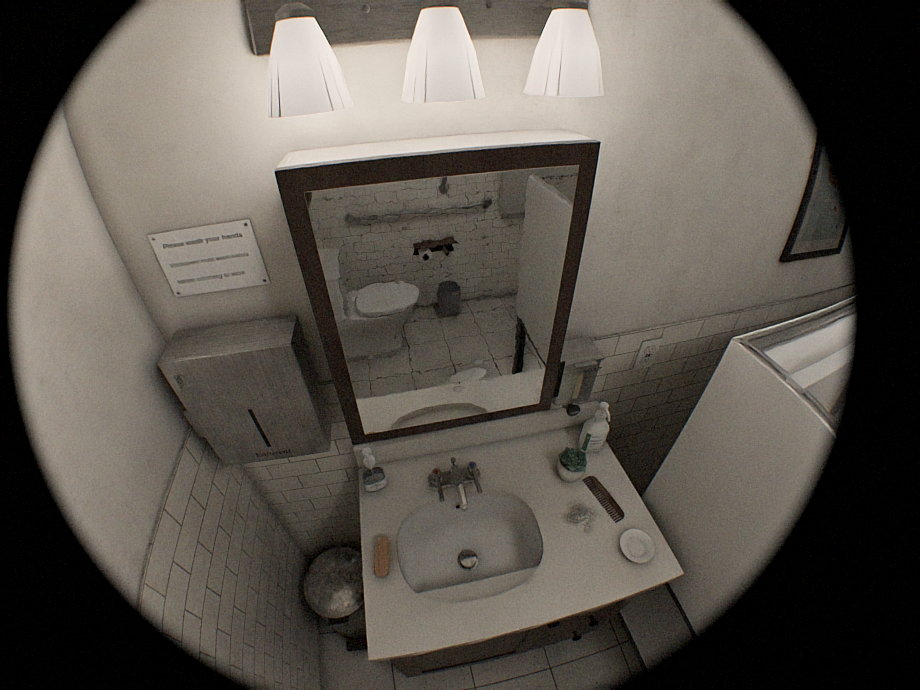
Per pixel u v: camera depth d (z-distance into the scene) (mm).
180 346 715
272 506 1196
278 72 432
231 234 672
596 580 810
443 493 1029
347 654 1304
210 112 557
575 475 992
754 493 633
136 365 665
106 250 615
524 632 981
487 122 646
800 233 927
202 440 853
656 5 566
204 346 711
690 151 740
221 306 756
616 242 841
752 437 637
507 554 1019
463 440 1122
